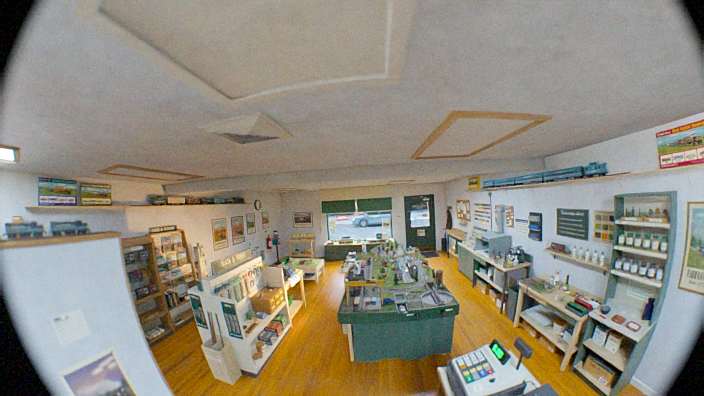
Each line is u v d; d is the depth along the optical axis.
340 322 2.208
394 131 1.287
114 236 0.472
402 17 0.369
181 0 0.218
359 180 2.769
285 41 0.433
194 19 0.279
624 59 0.266
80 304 0.238
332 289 4.775
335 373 1.977
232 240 4.922
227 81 0.554
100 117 0.459
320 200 7.419
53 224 0.212
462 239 5.299
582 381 0.765
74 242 0.281
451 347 2.099
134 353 0.384
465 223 5.678
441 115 1.020
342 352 2.419
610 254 1.200
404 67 0.599
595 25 0.225
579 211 1.758
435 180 6.461
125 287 0.473
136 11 0.180
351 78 0.640
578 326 1.108
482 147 1.778
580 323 1.106
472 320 2.783
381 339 2.208
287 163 2.124
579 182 1.770
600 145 1.376
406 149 1.821
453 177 5.596
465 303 3.399
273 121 0.972
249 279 2.659
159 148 1.048
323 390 1.671
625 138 1.007
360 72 0.615
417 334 2.160
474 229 5.106
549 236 2.350
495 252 3.429
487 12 0.329
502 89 0.693
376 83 0.672
